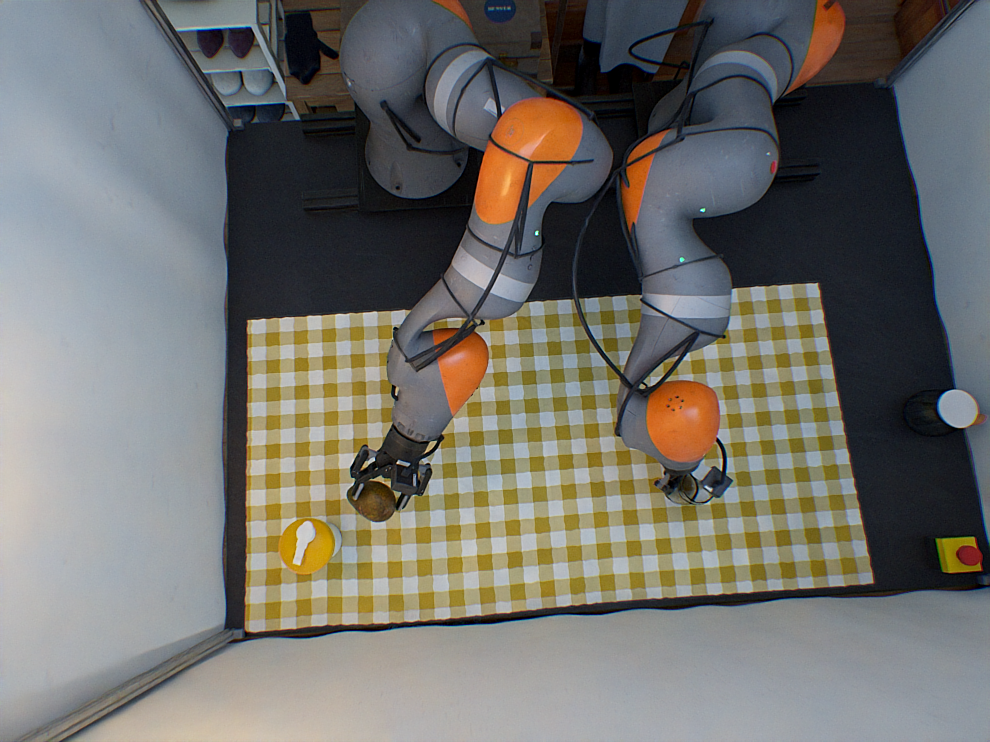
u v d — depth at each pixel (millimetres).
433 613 1369
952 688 776
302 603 1373
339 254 1524
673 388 1024
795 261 1519
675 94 1428
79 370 926
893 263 1518
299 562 1213
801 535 1399
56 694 826
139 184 1128
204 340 1366
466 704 840
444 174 1462
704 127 947
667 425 1004
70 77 956
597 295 1503
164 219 1212
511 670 988
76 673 867
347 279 1512
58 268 891
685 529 1402
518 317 1493
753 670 892
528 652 1084
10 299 791
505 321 1491
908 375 1467
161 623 1100
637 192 998
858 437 1440
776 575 1383
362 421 1447
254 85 2203
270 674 1075
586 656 1015
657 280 992
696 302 968
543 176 893
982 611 1163
